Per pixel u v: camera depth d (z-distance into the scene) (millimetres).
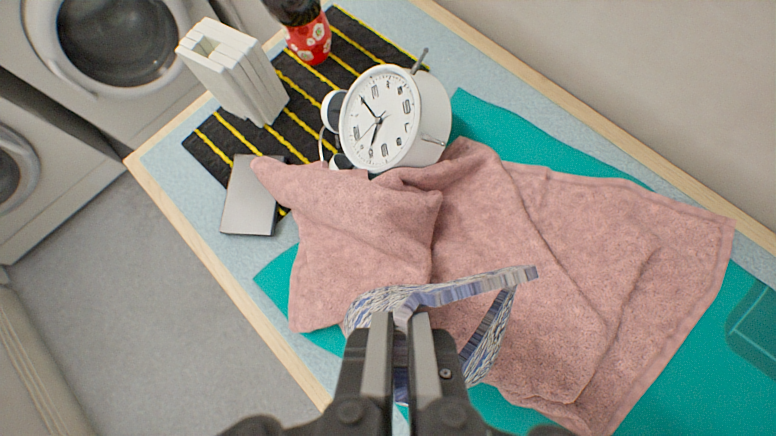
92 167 1350
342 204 319
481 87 419
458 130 404
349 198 316
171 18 1154
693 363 316
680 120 344
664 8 288
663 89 335
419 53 442
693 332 322
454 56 435
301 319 344
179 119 468
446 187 377
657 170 381
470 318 322
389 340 94
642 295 331
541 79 427
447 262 345
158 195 439
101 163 1368
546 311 316
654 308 326
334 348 351
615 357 319
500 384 295
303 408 1150
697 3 270
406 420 328
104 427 1201
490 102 412
